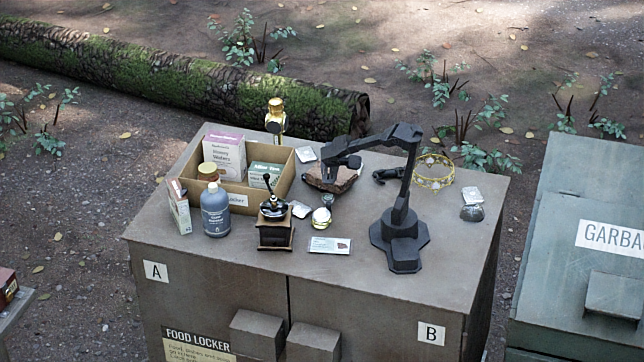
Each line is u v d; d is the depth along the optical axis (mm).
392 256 3404
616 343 3179
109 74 5947
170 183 3555
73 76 6138
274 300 3506
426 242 3491
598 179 3475
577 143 3554
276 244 3475
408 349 3434
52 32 6143
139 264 3625
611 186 3455
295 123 5505
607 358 3251
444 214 3622
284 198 3697
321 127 5437
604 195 3443
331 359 3445
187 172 3696
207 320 3690
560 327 3219
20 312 3378
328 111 5414
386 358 3497
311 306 3463
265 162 3755
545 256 3342
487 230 3548
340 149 3390
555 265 3322
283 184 3654
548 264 3327
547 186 3491
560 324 3223
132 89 5929
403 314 3341
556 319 3233
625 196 3429
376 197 3705
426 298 3292
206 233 3550
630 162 3488
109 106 5929
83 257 4894
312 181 3711
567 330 3210
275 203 3418
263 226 3421
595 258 3313
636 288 3144
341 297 3388
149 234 3570
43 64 6177
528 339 3314
